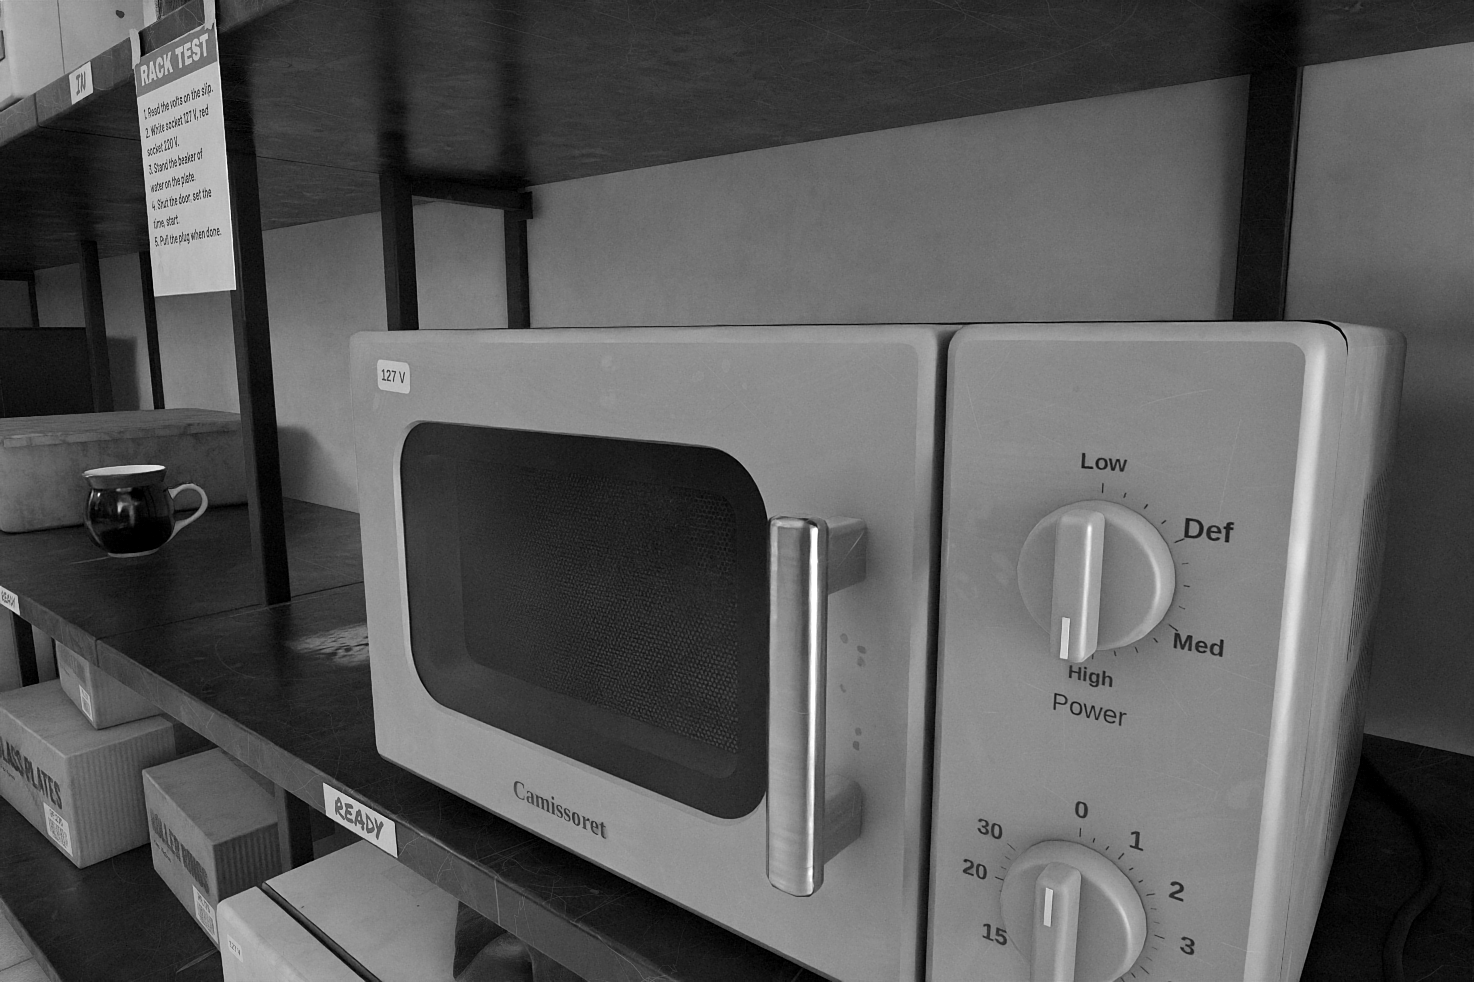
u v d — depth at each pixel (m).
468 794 0.481
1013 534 0.280
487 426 0.434
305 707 0.655
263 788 1.215
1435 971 0.376
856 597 0.318
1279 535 0.236
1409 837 0.479
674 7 0.483
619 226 1.021
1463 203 0.566
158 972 1.077
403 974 0.693
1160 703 0.259
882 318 0.832
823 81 0.624
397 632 0.504
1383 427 0.403
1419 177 0.578
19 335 1.792
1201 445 0.244
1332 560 0.279
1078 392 0.263
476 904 0.464
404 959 0.710
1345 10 0.480
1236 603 0.244
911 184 0.798
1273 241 0.624
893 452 0.302
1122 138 0.686
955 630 0.296
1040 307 0.741
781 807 0.301
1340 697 0.360
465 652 0.509
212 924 1.118
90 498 1.074
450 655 0.502
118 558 1.101
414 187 0.985
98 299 1.597
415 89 0.639
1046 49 0.553
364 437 0.499
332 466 1.488
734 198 0.918
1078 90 0.645
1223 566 0.245
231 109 0.688
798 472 0.326
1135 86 0.633
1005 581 0.284
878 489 0.307
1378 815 0.501
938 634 0.302
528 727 0.449
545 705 0.449
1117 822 0.271
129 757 1.325
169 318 1.827
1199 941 0.261
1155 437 0.251
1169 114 0.664
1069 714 0.276
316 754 0.581
